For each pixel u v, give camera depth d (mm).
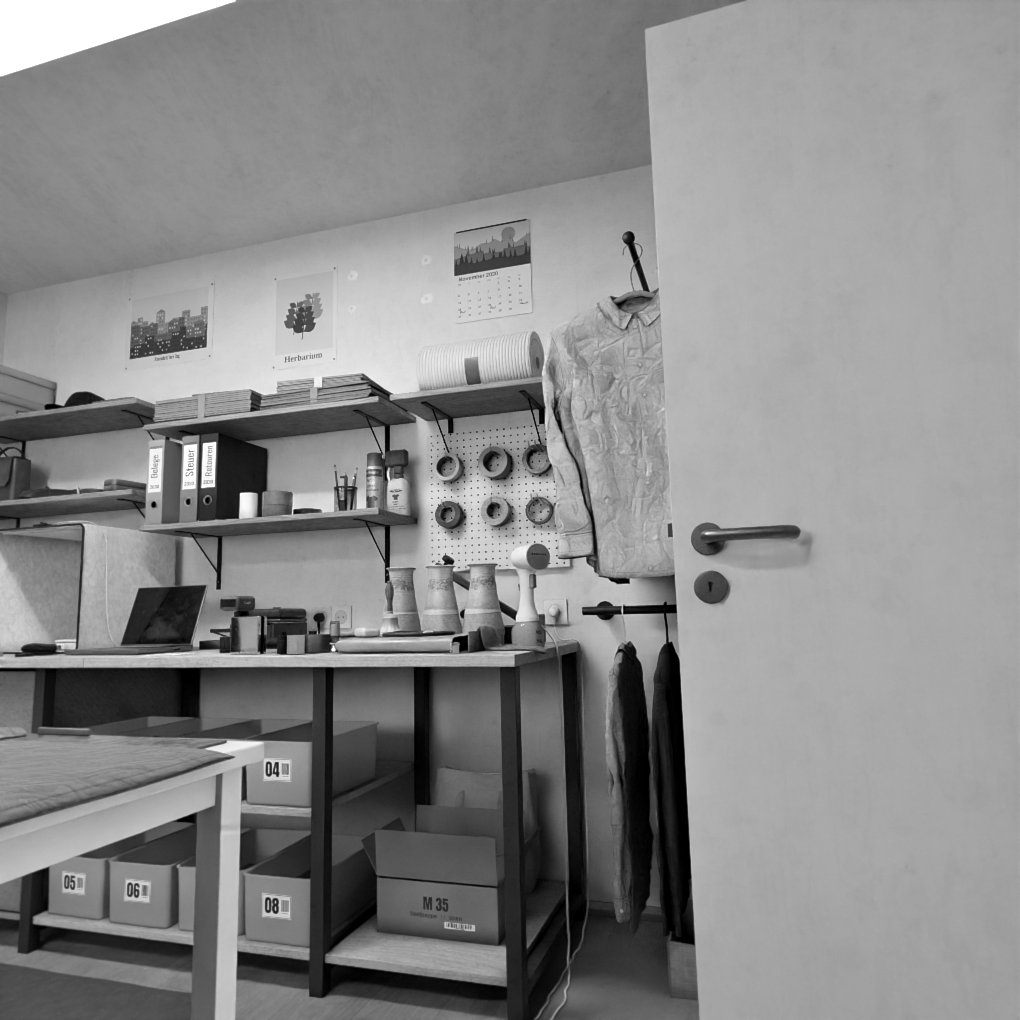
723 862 1123
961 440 1087
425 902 2001
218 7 1857
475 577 2301
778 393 1182
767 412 1184
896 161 1166
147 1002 1876
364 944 1958
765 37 1263
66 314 3403
